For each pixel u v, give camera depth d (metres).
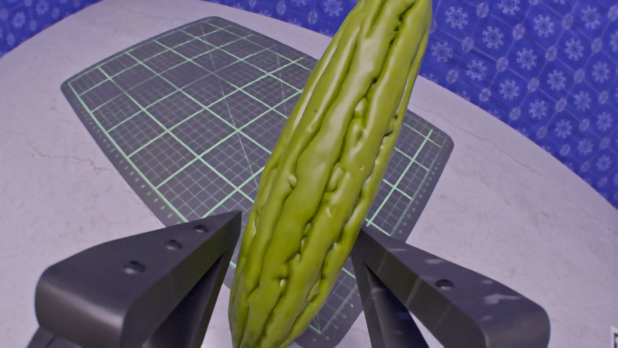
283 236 0.084
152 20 0.444
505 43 0.337
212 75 0.344
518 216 0.287
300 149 0.088
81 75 0.314
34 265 0.160
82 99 0.284
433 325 0.053
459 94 0.431
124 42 0.384
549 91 0.339
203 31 0.422
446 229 0.258
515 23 0.309
